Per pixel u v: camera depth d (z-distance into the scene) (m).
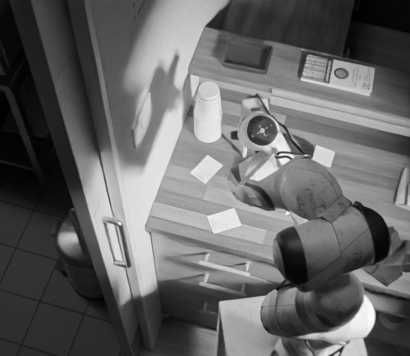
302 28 2.407
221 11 2.359
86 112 1.355
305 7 2.466
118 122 1.455
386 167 2.096
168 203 2.011
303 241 1.180
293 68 2.035
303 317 1.335
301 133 2.158
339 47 2.362
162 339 2.705
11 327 2.714
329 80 1.997
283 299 1.448
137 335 2.496
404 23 3.549
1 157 3.008
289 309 1.419
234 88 2.236
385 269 1.894
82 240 1.805
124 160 1.579
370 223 1.192
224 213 1.994
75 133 1.322
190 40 1.972
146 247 2.076
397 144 2.144
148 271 2.202
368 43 3.597
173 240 2.066
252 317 1.838
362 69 2.023
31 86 3.188
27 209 3.010
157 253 2.183
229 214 1.992
